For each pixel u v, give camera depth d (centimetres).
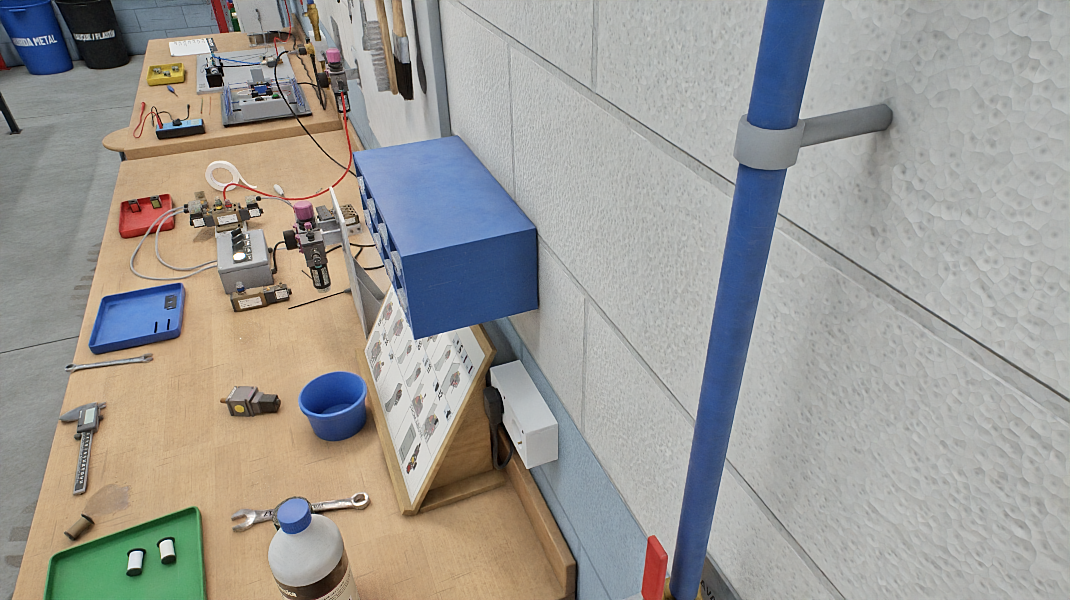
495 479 112.0
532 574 99.1
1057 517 26.6
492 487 111.5
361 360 136.4
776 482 43.6
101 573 100.6
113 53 615.5
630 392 62.2
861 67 30.0
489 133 84.7
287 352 142.3
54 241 360.8
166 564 101.5
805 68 25.4
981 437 28.8
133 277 167.5
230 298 152.5
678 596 45.7
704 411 36.1
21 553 205.9
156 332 148.3
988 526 29.6
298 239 131.2
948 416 30.1
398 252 72.9
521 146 74.5
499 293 78.5
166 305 156.4
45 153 458.9
